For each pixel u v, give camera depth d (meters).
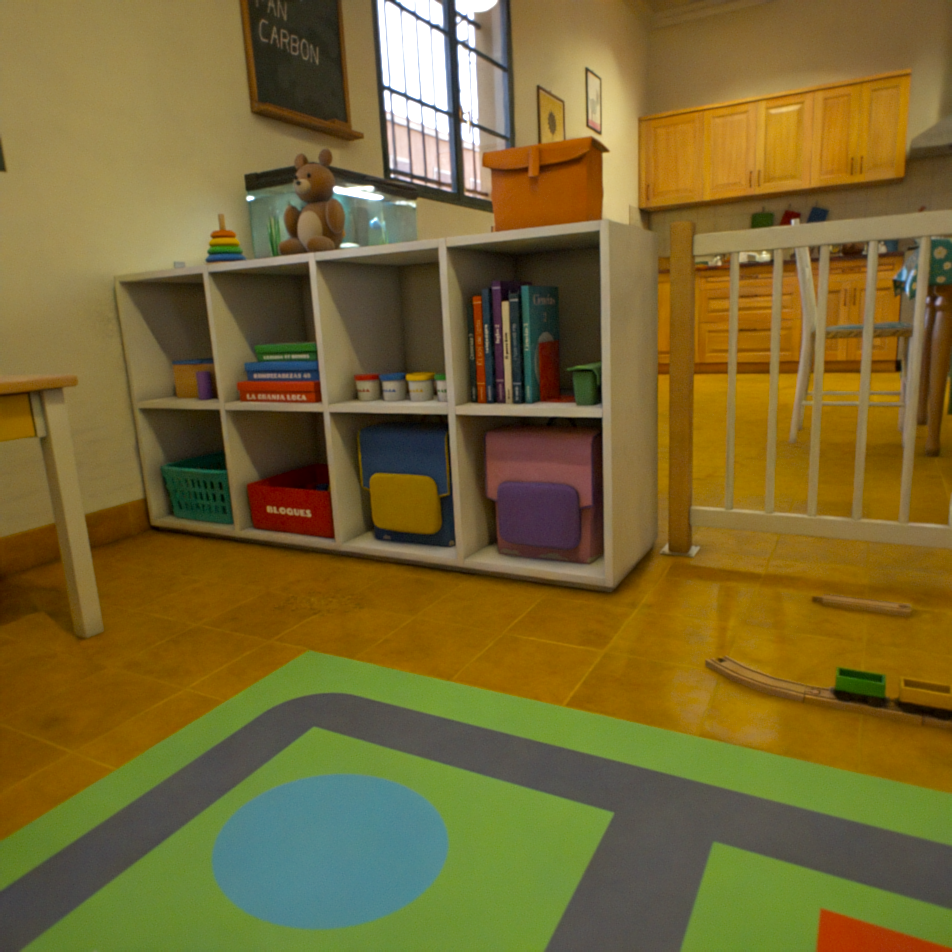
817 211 6.109
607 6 5.530
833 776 0.908
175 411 2.248
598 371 1.478
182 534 2.166
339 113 2.896
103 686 1.252
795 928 0.689
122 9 2.070
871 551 1.715
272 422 2.119
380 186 2.599
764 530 1.671
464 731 1.047
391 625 1.440
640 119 6.335
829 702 1.067
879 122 5.540
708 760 0.951
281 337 2.131
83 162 1.995
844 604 1.406
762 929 0.690
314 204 1.850
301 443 2.232
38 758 1.047
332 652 1.335
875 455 2.743
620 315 1.462
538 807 0.877
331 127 2.762
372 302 1.918
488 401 1.622
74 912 0.754
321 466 2.257
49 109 1.906
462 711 1.101
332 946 0.697
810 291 3.236
